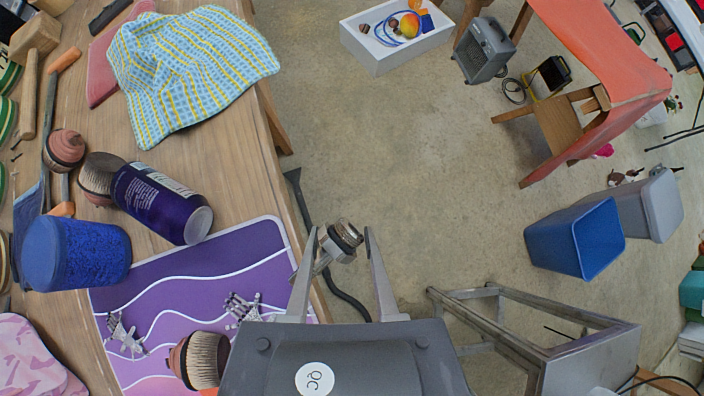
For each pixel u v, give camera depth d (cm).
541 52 140.2
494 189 122.0
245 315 23.4
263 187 25.7
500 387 107.0
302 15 131.1
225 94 26.6
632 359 35.1
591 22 69.4
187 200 20.2
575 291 117.0
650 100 60.7
